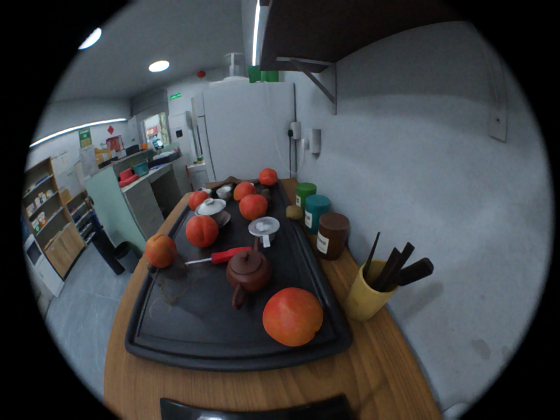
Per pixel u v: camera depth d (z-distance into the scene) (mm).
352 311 215
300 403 108
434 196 154
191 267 303
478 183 84
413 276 152
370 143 269
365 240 342
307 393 122
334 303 226
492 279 59
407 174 198
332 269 327
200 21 683
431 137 136
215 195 632
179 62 1568
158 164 1601
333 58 251
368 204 316
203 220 329
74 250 807
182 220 470
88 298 534
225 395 110
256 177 860
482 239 82
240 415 80
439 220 150
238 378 140
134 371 83
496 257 59
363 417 68
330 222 318
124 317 171
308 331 149
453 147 108
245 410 93
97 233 711
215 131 673
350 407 90
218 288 263
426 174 162
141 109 2204
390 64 143
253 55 1424
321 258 357
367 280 240
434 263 158
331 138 424
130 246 996
